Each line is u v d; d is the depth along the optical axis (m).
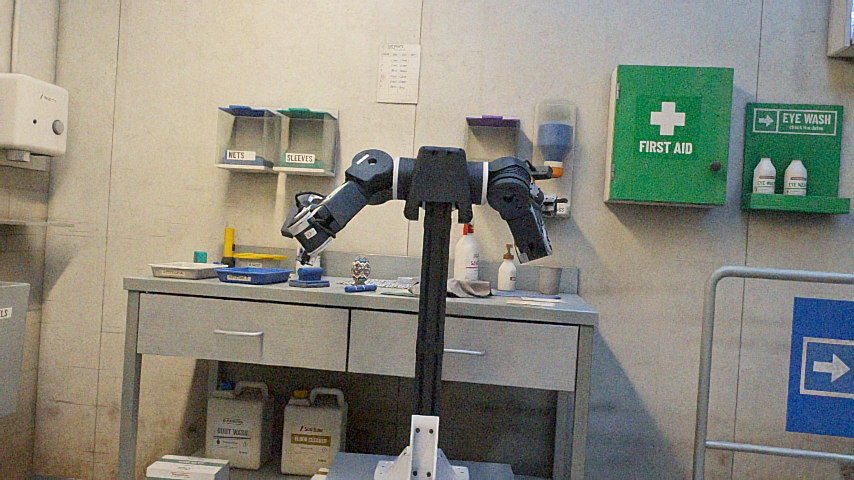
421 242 2.408
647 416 2.311
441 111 2.400
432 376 1.512
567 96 2.346
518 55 2.367
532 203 1.741
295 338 1.830
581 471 1.741
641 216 2.314
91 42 2.566
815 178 2.232
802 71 2.250
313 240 1.390
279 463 2.297
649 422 2.310
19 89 2.219
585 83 2.338
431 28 2.405
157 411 2.531
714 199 2.139
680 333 2.298
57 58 2.583
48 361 2.586
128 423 1.895
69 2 2.577
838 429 1.884
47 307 2.587
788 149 2.242
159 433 2.530
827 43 2.241
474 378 1.770
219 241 2.502
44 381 2.588
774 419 2.260
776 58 2.261
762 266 2.265
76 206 2.573
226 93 2.499
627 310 2.320
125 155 2.548
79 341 2.570
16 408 2.097
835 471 2.236
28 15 2.426
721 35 2.283
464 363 1.773
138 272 2.541
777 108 2.247
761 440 2.265
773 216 2.261
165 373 2.527
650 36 2.311
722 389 2.281
